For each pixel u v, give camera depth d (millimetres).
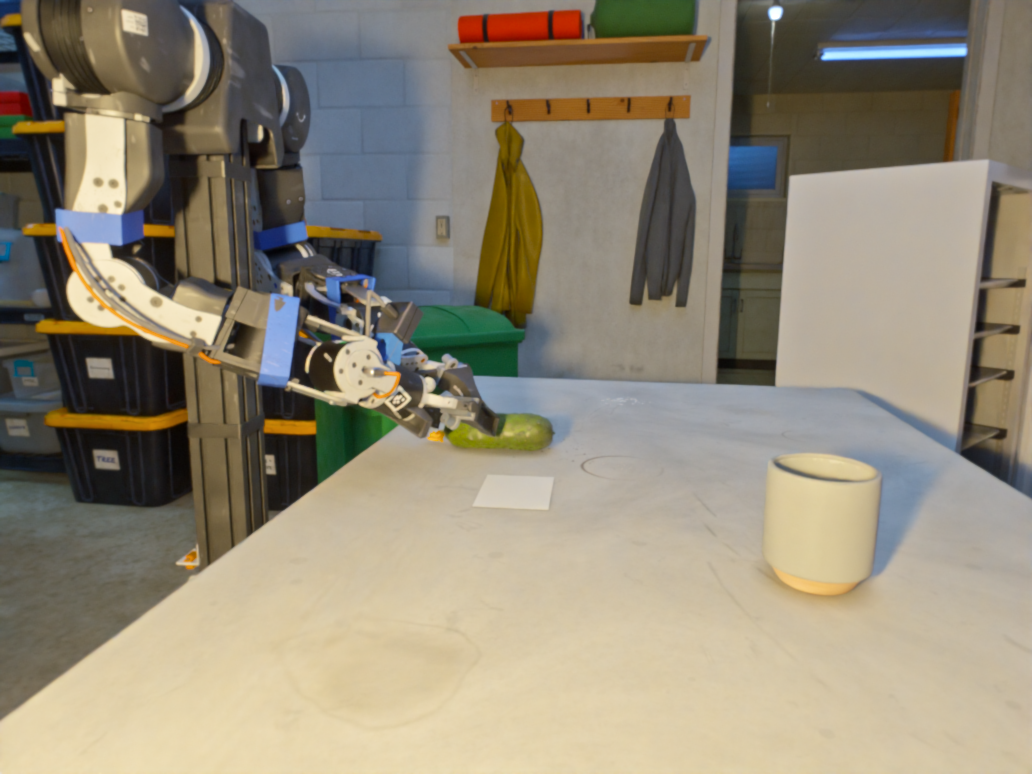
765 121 6248
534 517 666
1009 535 632
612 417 1075
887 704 392
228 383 782
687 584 533
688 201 2917
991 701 396
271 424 2584
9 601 1988
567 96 3017
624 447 909
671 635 462
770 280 5901
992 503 714
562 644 450
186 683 406
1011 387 1754
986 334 1624
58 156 2516
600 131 3020
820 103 6158
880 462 853
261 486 852
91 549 2337
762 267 5858
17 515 2630
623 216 3064
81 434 2682
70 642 1784
